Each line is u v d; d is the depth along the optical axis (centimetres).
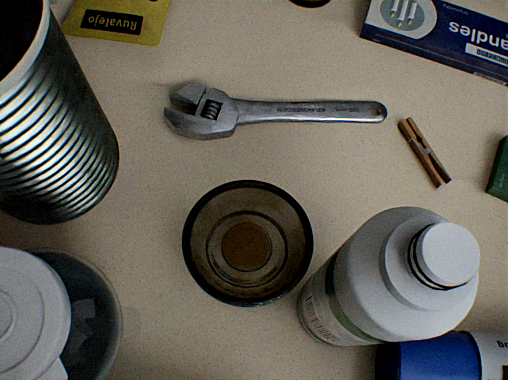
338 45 46.0
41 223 37.1
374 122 42.6
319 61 45.2
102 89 43.2
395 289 17.9
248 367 35.1
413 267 17.2
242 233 36.4
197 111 41.0
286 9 47.4
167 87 43.5
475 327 36.8
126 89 43.2
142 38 44.0
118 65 44.2
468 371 29.9
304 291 32.6
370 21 44.3
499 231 39.8
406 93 44.4
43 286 24.9
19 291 24.9
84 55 44.4
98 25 44.2
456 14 45.2
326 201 40.1
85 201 36.8
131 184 40.0
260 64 44.8
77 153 31.2
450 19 44.9
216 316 36.4
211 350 35.5
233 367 35.1
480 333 32.6
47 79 24.9
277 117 41.7
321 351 35.8
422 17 44.8
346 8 47.8
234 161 41.1
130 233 38.4
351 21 47.2
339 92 44.1
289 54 45.4
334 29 46.7
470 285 17.9
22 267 25.2
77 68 28.9
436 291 17.7
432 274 16.3
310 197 40.2
